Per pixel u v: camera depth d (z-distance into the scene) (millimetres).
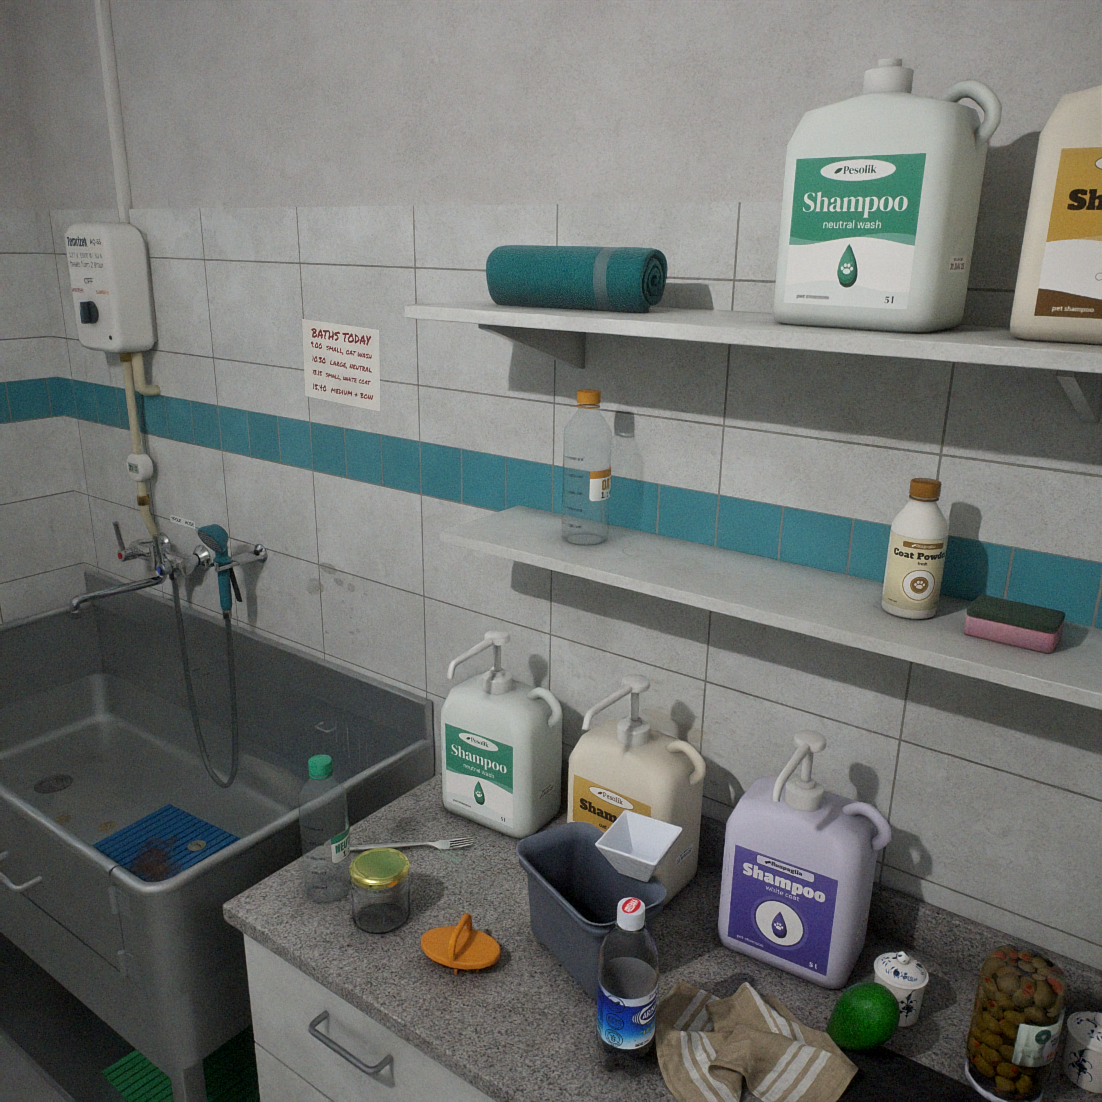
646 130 1346
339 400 1841
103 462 2423
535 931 1370
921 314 995
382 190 1664
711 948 1360
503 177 1508
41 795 2315
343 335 1792
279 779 2259
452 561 1765
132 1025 1594
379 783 1806
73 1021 2148
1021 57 1061
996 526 1185
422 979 1294
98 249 2021
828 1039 1184
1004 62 1071
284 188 1808
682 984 1291
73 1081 1996
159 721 2539
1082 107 874
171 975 1501
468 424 1661
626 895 1319
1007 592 1196
